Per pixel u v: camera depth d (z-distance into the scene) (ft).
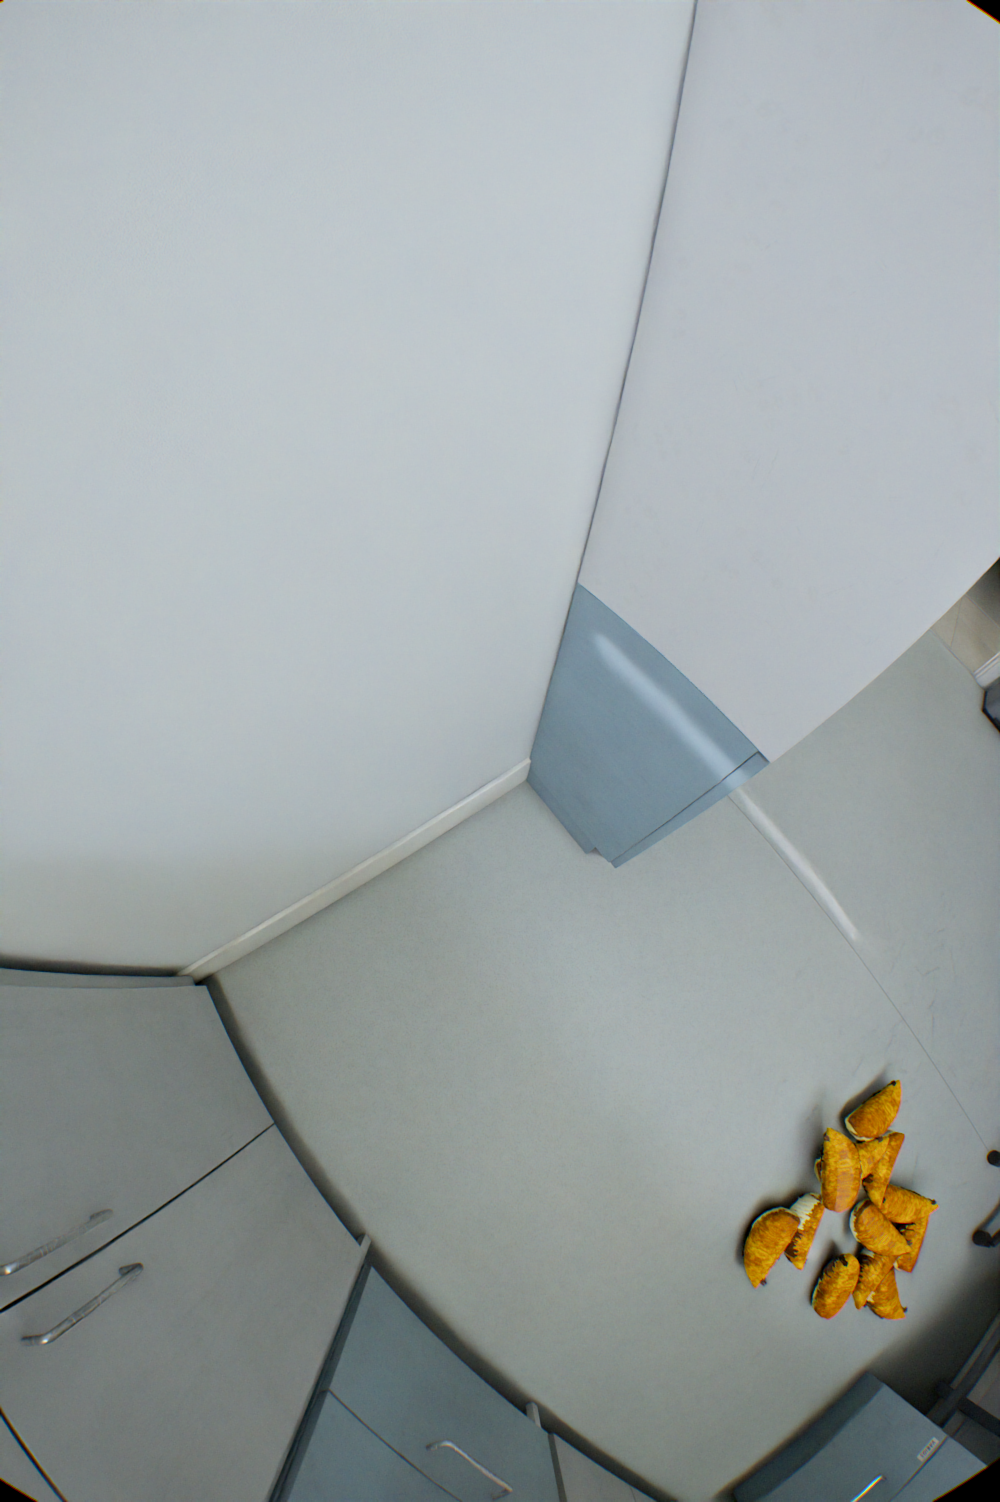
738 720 1.204
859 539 0.629
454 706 1.754
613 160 0.352
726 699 1.208
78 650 0.601
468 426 0.787
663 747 1.613
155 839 1.144
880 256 0.260
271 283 0.369
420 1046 2.263
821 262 0.342
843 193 0.219
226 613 0.794
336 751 1.466
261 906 2.103
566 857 2.948
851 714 3.740
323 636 1.031
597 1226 1.608
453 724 1.874
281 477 0.648
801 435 0.609
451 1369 0.819
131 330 0.308
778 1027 2.254
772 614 0.922
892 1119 1.547
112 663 0.676
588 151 0.330
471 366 0.667
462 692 1.705
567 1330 1.159
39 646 0.532
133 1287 0.410
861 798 3.212
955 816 3.090
